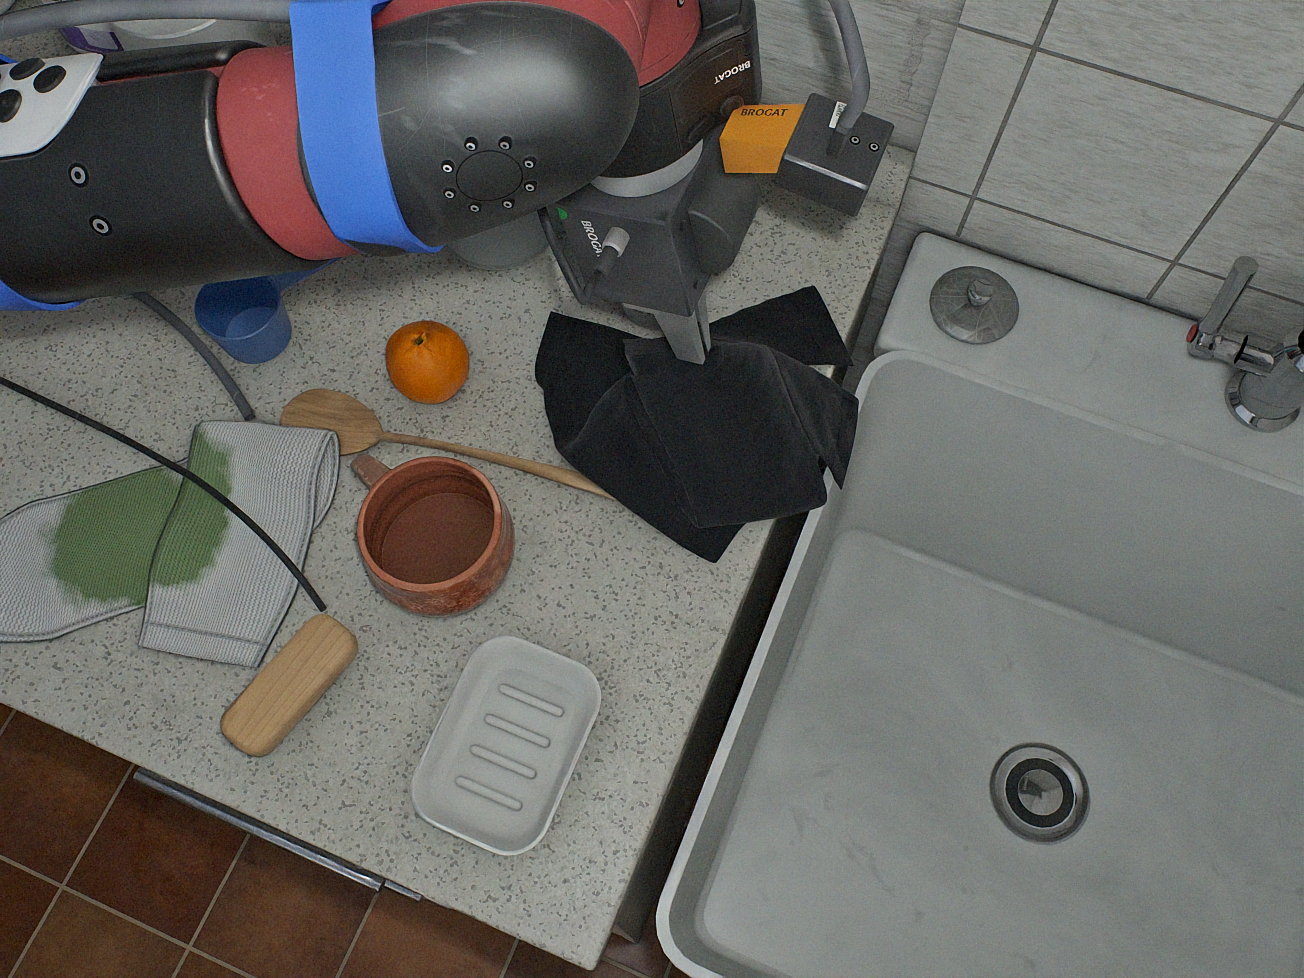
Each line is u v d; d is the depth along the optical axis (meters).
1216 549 0.919
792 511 0.777
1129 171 0.766
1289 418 0.833
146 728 0.728
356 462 0.734
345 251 0.415
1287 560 0.894
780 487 0.771
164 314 0.838
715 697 0.955
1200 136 0.718
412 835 0.702
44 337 0.840
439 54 0.357
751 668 0.772
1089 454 0.878
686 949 0.767
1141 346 0.866
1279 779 1.043
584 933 0.680
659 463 0.768
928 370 0.867
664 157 0.537
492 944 1.522
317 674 0.707
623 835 0.701
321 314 0.846
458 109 0.361
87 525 0.777
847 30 0.485
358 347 0.835
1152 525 0.926
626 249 0.587
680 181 0.567
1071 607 1.101
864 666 1.086
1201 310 0.857
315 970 1.511
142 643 0.745
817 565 1.023
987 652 1.091
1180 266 0.825
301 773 0.717
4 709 1.647
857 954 0.988
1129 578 1.012
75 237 0.408
